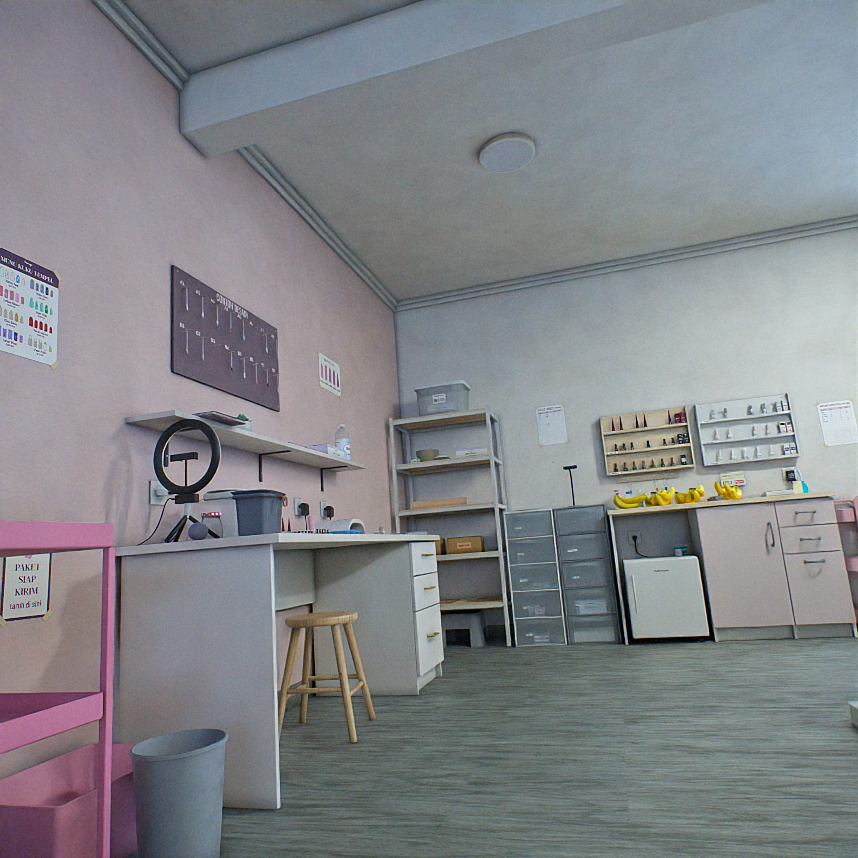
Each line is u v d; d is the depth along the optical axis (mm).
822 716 2193
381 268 4599
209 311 2653
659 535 4411
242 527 1932
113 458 2051
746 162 3609
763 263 4501
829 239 4402
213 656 1859
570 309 4845
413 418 4629
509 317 4974
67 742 1757
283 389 3230
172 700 1874
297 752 2234
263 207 3261
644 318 4676
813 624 3679
